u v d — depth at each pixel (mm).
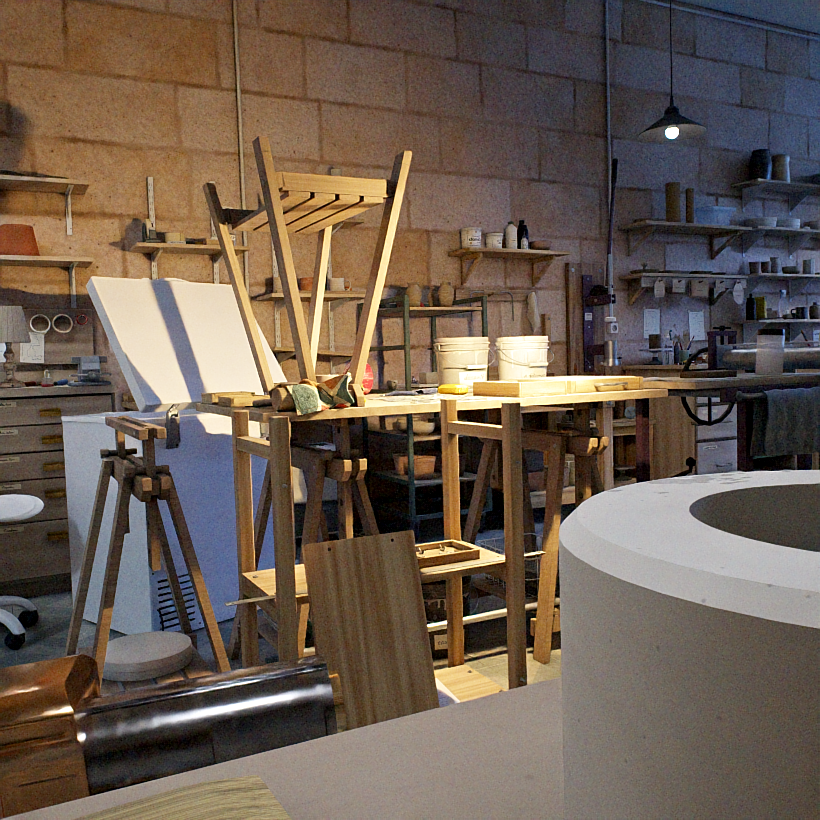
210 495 3020
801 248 6517
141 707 1404
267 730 1417
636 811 105
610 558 110
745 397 2827
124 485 2042
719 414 5226
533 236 5330
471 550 1974
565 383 2491
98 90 4089
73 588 3188
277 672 1466
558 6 5349
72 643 2435
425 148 4942
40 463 3456
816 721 85
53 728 1301
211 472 3022
